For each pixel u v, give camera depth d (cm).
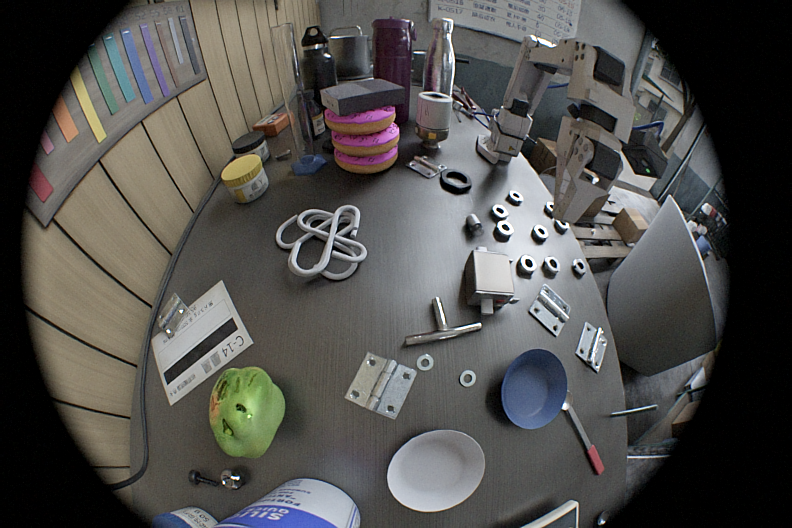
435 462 14.5
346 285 25.3
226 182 29.8
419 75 73.3
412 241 28.4
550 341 20.2
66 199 8.8
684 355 36.9
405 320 22.9
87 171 11.1
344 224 30.2
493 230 29.3
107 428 9.2
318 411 17.8
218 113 38.0
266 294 24.7
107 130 12.5
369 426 17.0
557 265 24.7
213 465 12.9
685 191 143.1
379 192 33.6
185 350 20.0
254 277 26.0
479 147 40.1
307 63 33.8
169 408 15.6
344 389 19.1
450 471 13.8
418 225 29.9
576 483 9.5
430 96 33.0
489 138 41.8
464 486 12.1
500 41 99.7
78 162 9.3
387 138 30.8
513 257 26.7
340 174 36.5
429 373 19.7
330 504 9.8
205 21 21.4
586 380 16.7
